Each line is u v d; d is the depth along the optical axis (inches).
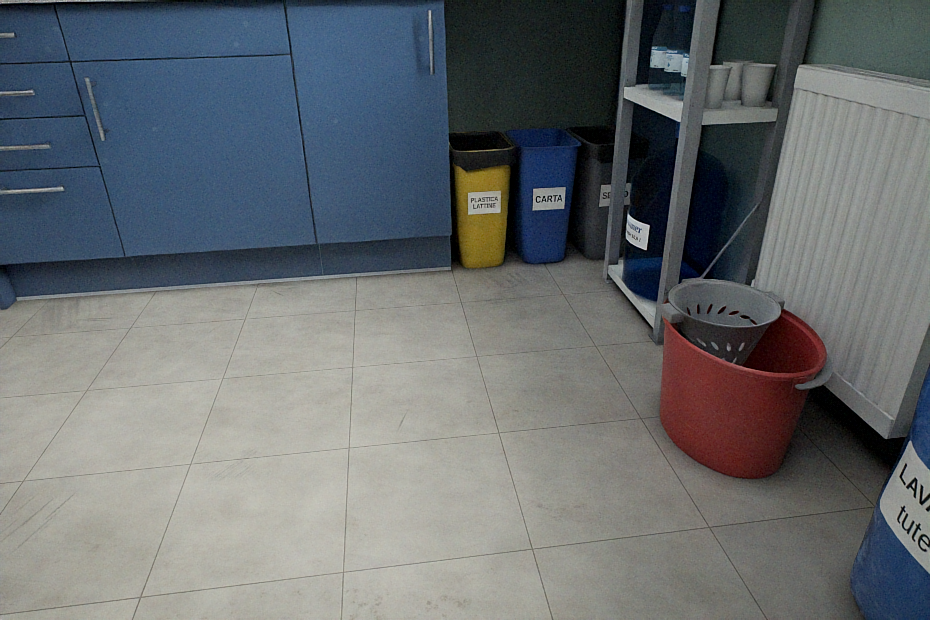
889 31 47.76
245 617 39.77
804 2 54.69
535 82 97.90
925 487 32.57
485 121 99.52
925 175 40.89
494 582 41.76
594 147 81.38
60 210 74.75
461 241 86.29
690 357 48.87
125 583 42.22
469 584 41.66
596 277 84.57
